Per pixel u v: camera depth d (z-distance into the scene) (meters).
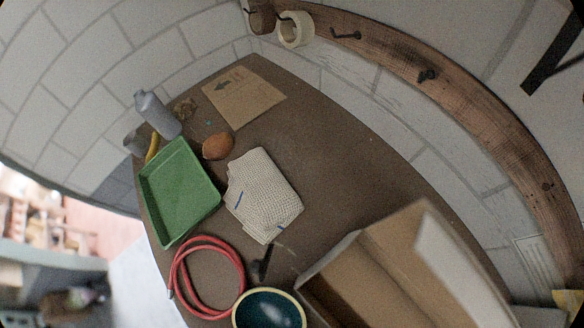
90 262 0.917
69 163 0.445
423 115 0.312
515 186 0.159
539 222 0.100
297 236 0.383
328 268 0.338
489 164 0.208
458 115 0.221
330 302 0.301
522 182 0.134
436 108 0.272
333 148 0.478
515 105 0.118
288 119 0.543
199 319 0.297
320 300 0.306
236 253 0.361
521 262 0.148
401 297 0.277
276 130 0.528
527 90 0.086
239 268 0.337
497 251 0.227
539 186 0.099
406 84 0.304
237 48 0.737
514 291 0.156
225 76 0.685
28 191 0.777
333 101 0.562
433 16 0.161
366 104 0.452
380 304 0.280
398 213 0.179
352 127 0.505
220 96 0.613
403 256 0.208
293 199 0.386
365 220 0.380
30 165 0.252
